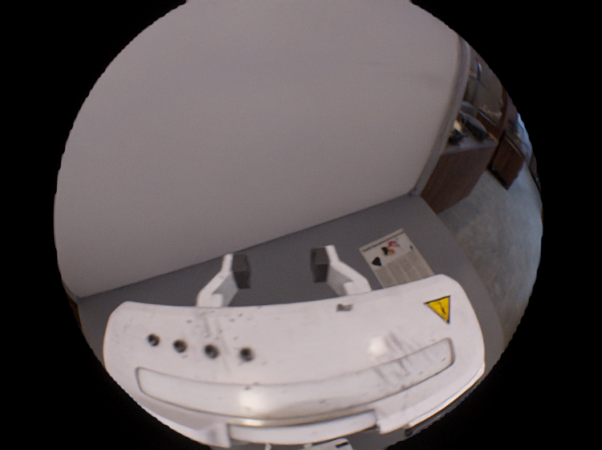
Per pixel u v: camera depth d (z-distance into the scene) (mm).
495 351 385
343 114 445
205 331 78
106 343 53
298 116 409
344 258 682
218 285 109
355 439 307
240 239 645
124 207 371
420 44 323
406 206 834
